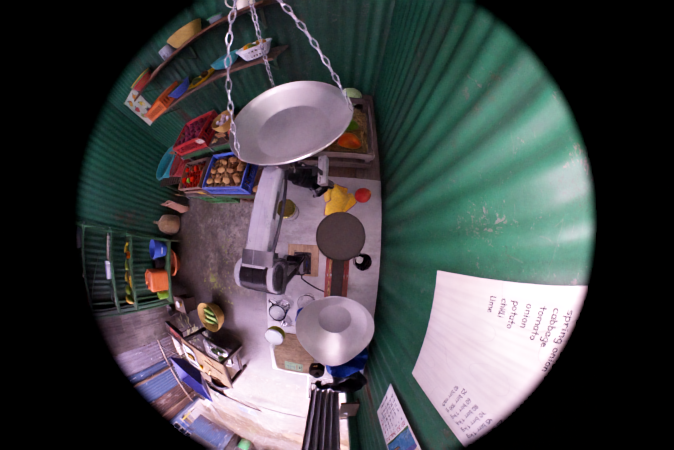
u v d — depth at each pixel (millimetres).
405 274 421
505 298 85
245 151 237
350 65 628
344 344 396
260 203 266
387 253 628
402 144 478
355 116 717
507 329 60
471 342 111
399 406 165
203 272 1382
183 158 975
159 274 952
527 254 69
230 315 1299
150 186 950
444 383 107
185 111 709
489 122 114
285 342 580
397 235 538
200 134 791
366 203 711
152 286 775
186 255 1410
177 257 1346
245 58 399
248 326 1286
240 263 234
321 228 504
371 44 443
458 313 167
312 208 706
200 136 799
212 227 1485
